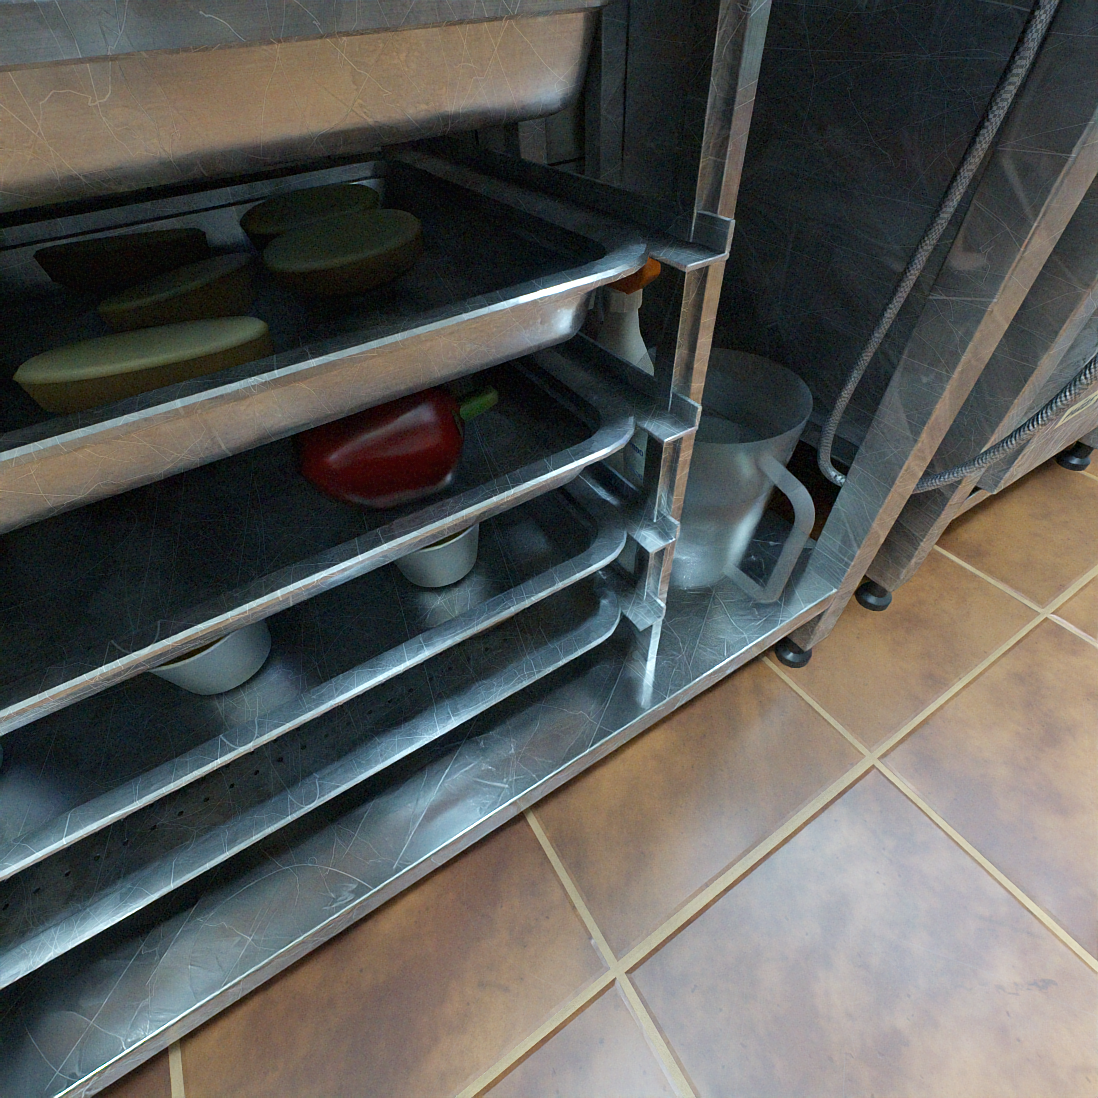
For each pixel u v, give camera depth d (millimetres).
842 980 435
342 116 156
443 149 394
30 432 149
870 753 559
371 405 218
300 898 362
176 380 197
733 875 491
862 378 601
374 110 159
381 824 392
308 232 297
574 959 454
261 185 374
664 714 462
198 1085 414
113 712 323
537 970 450
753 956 449
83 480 176
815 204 566
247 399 185
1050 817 507
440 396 270
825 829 512
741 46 185
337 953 467
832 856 496
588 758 426
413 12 144
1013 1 388
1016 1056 399
